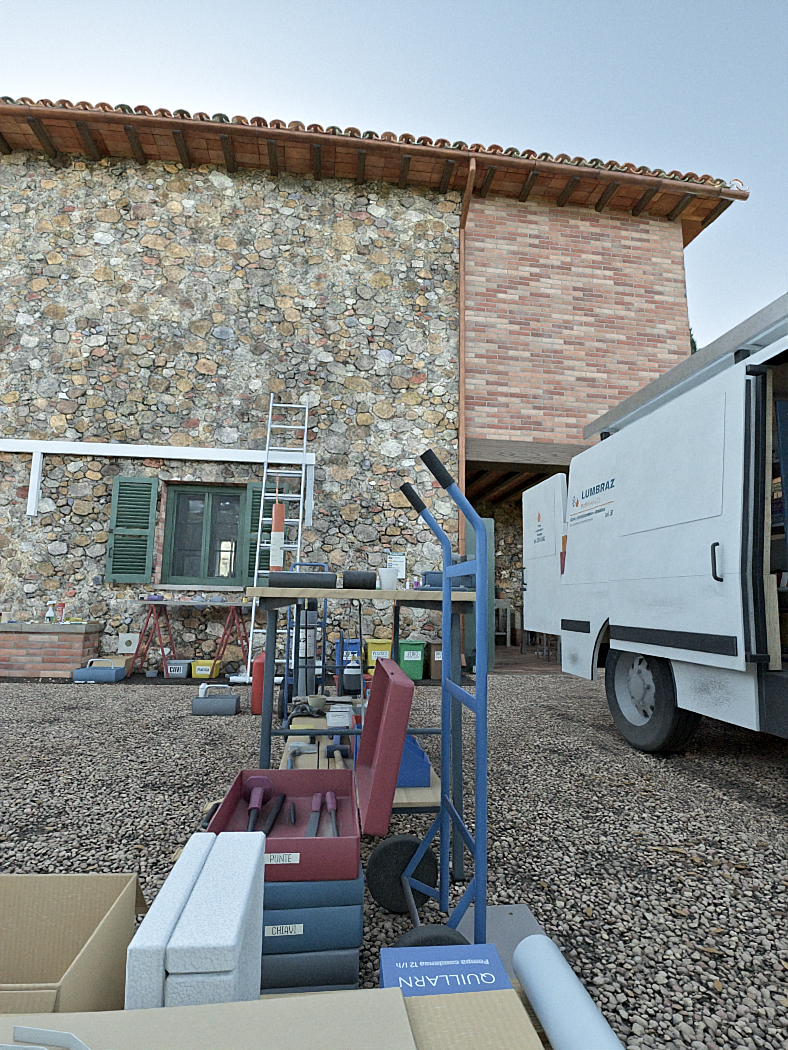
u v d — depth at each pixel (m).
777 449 2.491
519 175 6.460
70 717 3.501
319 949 0.988
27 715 3.499
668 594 2.550
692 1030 0.999
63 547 5.606
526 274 6.665
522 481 8.732
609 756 2.871
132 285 6.058
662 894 1.507
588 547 3.643
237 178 6.383
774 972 1.162
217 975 0.583
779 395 2.784
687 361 2.880
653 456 2.816
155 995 0.569
